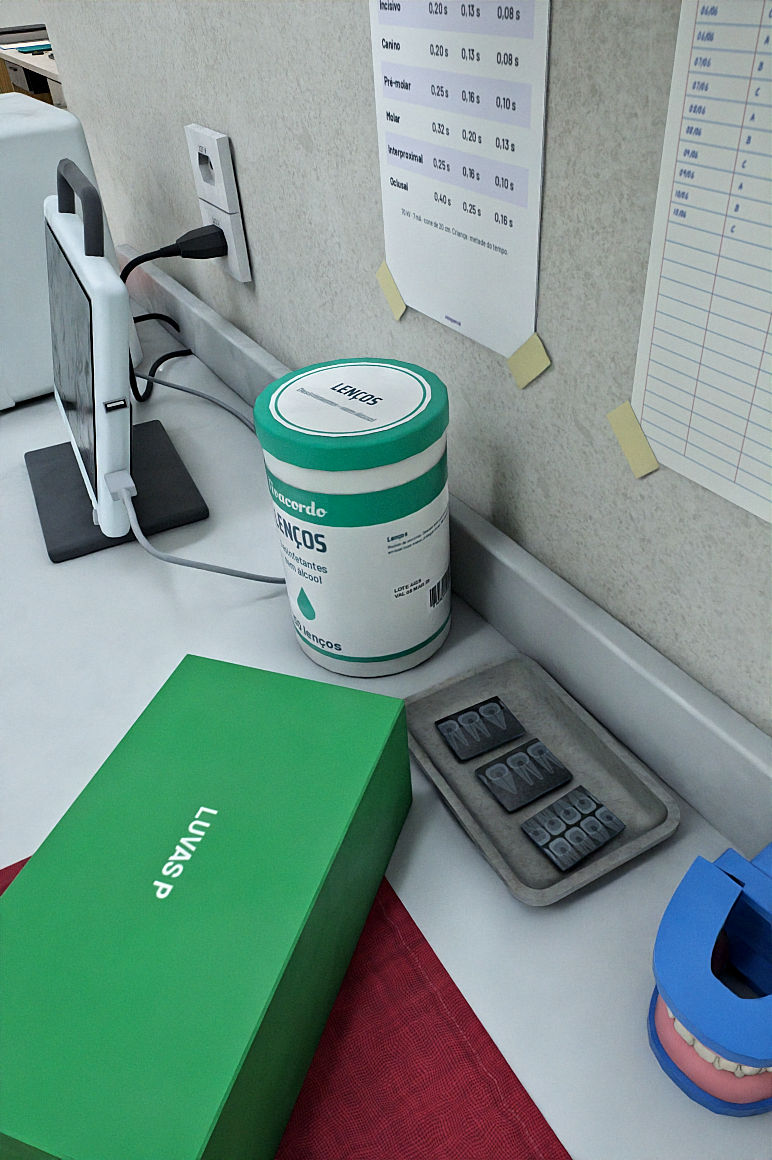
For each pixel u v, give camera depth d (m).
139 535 0.511
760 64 0.279
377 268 0.551
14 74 4.587
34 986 0.291
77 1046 0.274
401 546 0.449
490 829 0.413
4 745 0.482
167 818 0.342
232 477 0.700
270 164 0.634
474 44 0.393
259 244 0.709
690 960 0.304
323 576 0.460
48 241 0.659
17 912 0.313
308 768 0.357
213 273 0.839
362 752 0.362
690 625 0.411
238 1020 0.277
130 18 0.780
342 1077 0.331
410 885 0.395
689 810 0.417
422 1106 0.322
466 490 0.555
